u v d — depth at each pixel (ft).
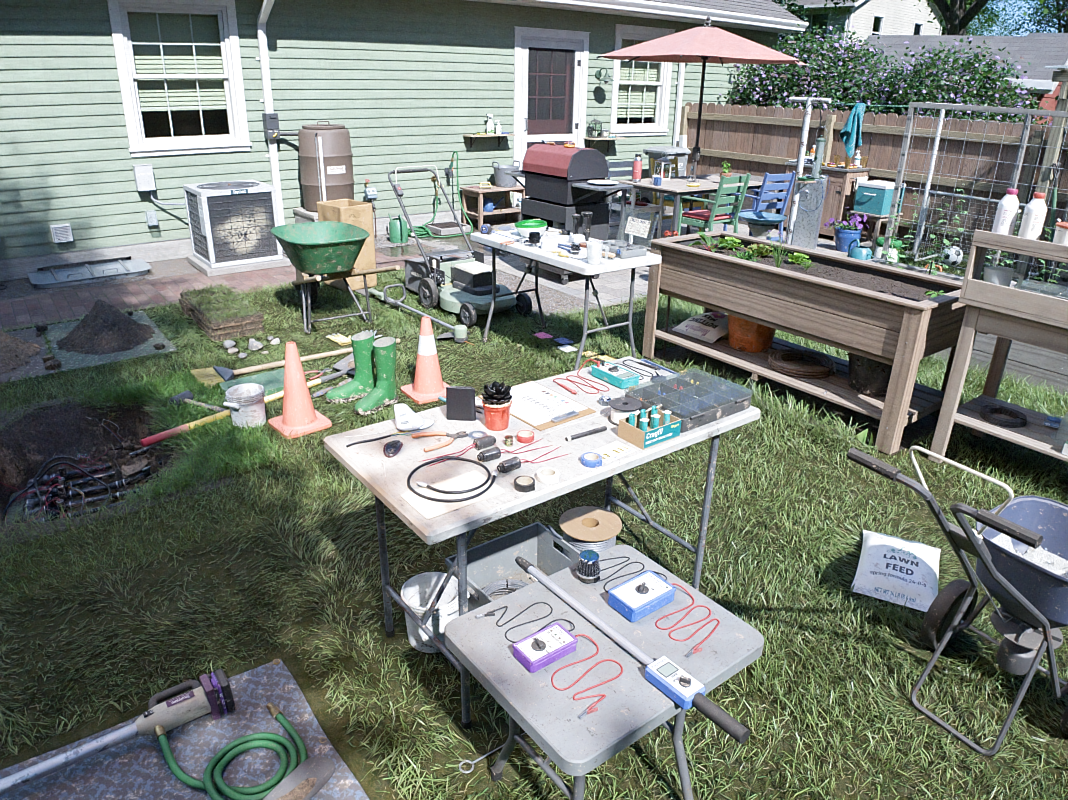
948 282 12.604
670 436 6.972
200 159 23.827
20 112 20.421
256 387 12.802
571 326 18.159
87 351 15.828
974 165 26.228
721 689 7.222
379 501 7.243
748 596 8.586
